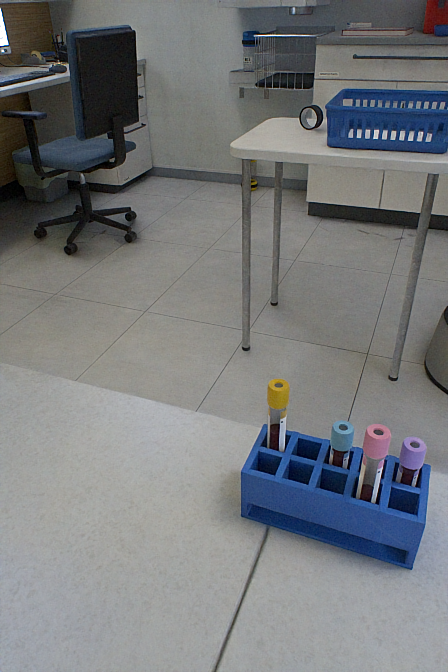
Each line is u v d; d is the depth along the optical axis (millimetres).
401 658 314
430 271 2399
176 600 347
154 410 507
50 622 337
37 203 3335
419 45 2362
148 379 1777
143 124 3480
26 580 362
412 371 1777
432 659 313
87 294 2296
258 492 379
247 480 376
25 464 452
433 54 2359
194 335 1999
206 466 445
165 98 3445
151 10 3190
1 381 551
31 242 2803
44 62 3215
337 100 1536
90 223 3016
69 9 3374
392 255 2553
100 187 3472
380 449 325
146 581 359
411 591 348
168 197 3369
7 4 3101
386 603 342
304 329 2015
